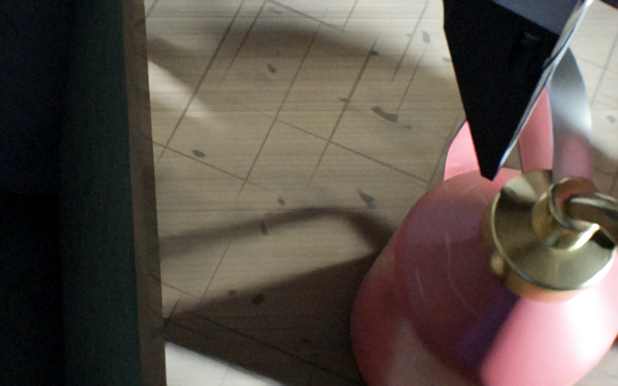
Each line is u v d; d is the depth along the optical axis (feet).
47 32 3.892
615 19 1.991
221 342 1.713
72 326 3.906
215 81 1.863
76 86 3.663
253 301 1.741
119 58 2.476
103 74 2.816
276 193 1.807
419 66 1.915
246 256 1.765
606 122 1.917
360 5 1.943
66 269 4.184
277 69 1.883
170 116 1.832
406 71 1.909
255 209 1.793
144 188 1.798
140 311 1.847
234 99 1.856
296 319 1.738
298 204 1.804
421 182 1.841
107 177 2.739
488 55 1.359
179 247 1.758
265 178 1.813
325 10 1.932
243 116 1.847
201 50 1.880
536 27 1.308
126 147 2.363
